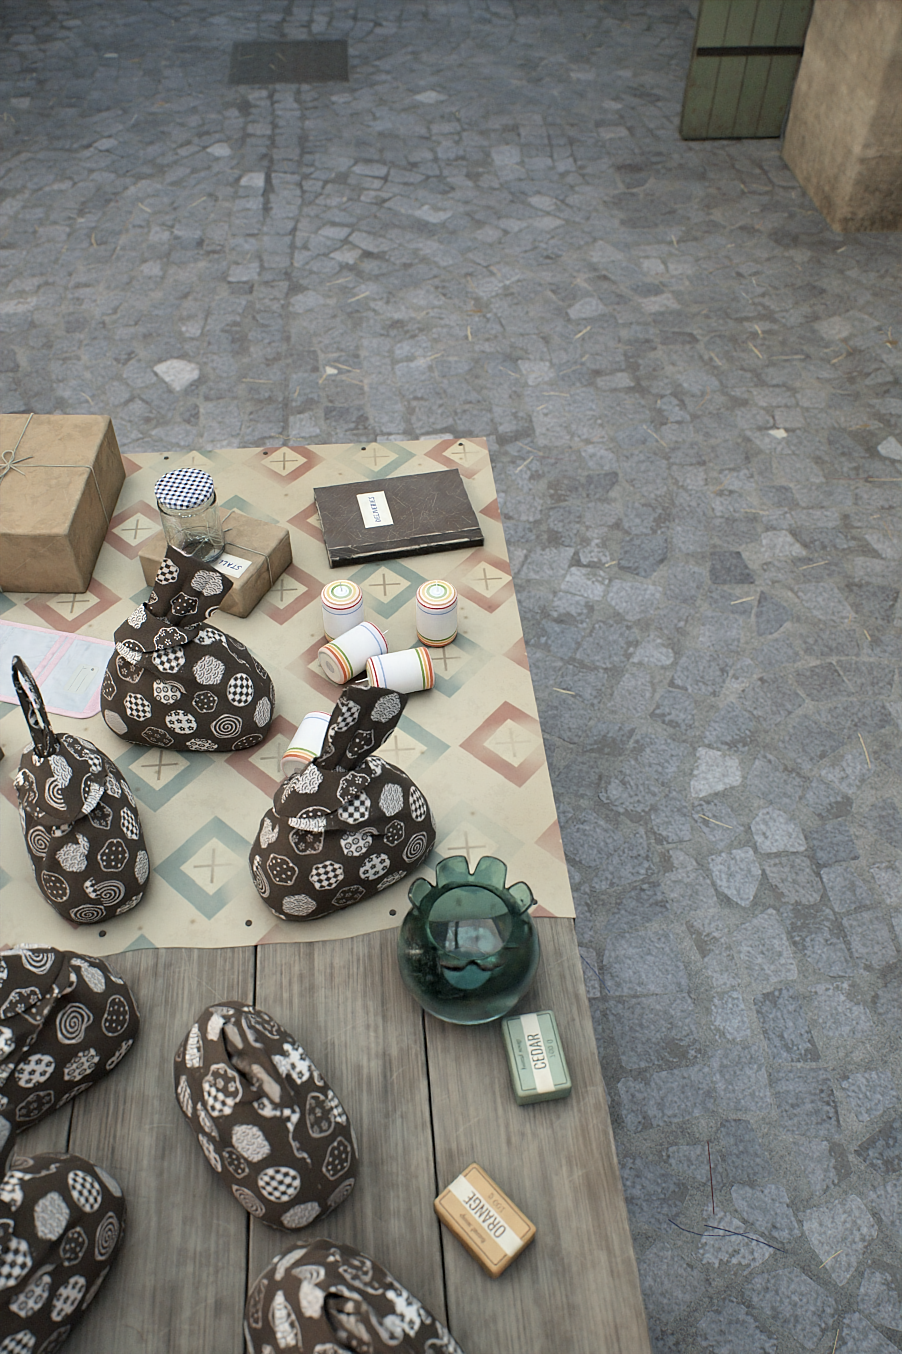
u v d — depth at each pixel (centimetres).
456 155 421.9
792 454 296.6
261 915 113.5
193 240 373.2
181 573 111.7
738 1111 177.7
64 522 138.2
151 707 121.6
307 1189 88.0
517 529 273.9
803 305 349.8
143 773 125.5
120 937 111.5
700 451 296.5
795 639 249.7
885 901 204.3
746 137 437.8
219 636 120.7
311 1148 87.2
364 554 148.4
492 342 331.8
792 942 198.3
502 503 280.5
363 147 426.3
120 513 156.2
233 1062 85.4
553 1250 92.5
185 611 115.7
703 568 265.4
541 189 403.0
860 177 368.8
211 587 113.0
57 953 93.9
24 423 152.2
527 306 346.8
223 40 504.8
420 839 113.0
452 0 546.9
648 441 299.4
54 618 142.0
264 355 325.4
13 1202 80.2
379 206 392.2
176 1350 87.1
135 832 112.1
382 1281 78.6
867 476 290.2
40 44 500.2
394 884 116.1
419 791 113.7
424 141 430.3
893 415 309.5
